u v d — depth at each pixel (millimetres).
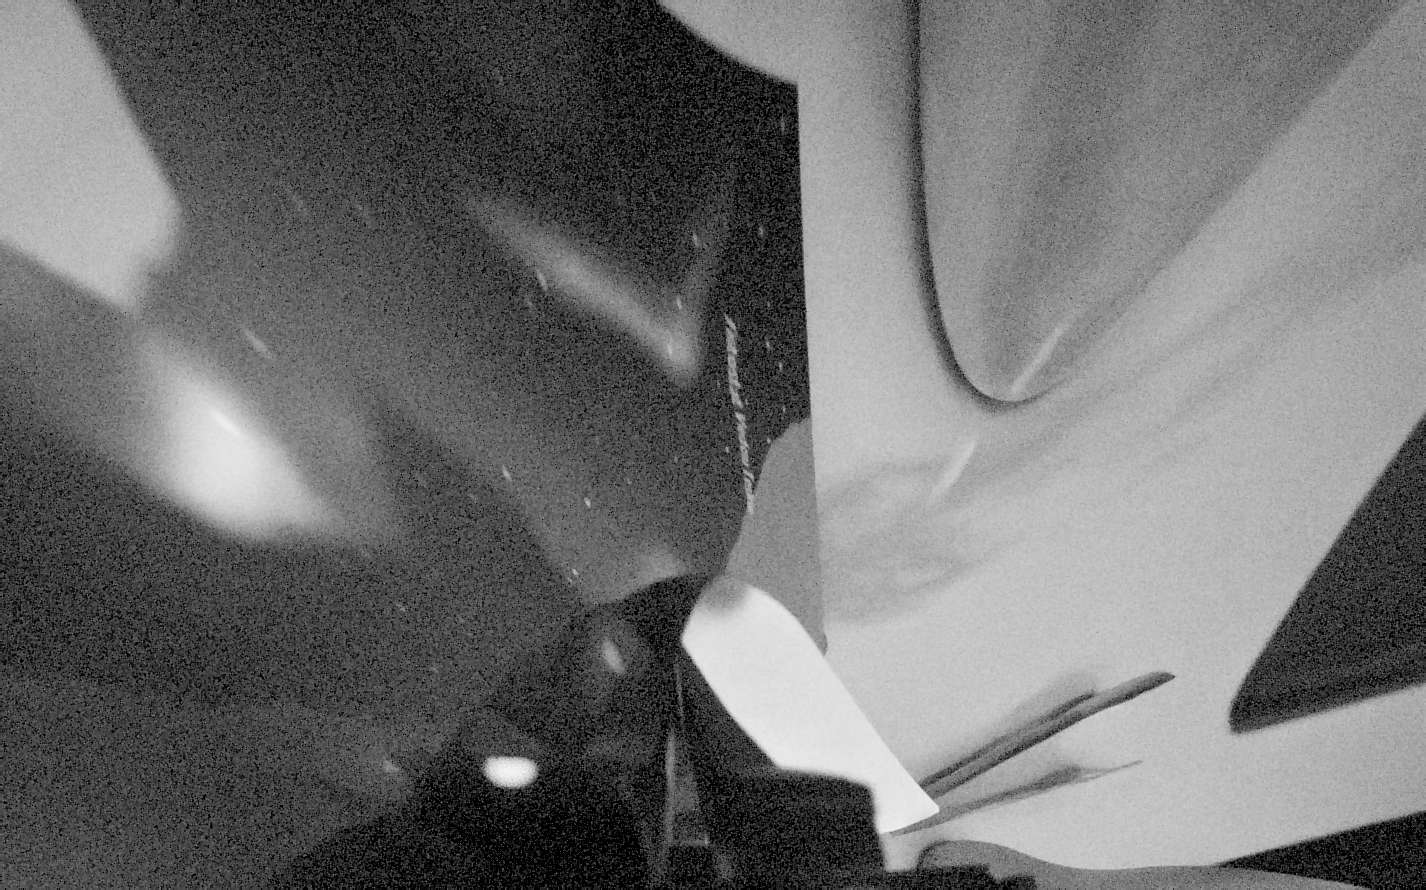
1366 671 436
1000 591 194
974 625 195
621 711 74
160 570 82
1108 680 242
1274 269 193
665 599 87
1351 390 226
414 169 91
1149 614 234
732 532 135
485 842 51
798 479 142
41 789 73
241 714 90
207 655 86
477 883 55
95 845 74
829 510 154
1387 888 771
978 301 144
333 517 93
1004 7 123
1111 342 177
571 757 100
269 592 90
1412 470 426
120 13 79
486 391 98
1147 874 146
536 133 103
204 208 81
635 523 120
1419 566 425
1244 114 127
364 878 93
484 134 98
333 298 87
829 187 135
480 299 96
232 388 84
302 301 85
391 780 110
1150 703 262
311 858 90
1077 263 138
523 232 100
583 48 110
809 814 55
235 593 87
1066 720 215
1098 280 142
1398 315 220
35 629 75
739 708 114
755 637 96
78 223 76
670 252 118
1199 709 279
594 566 120
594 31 111
